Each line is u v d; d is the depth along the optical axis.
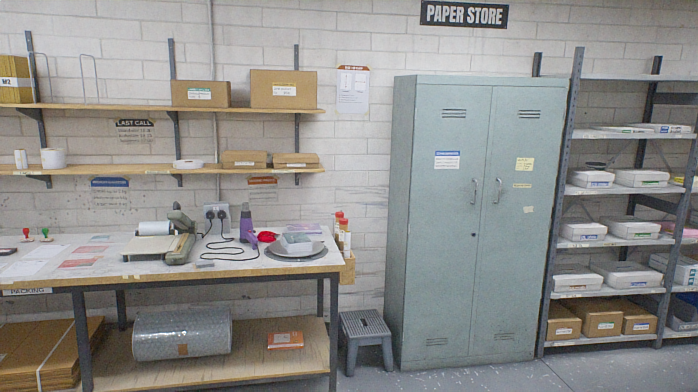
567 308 3.378
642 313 3.297
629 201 3.470
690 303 3.480
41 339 2.588
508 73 3.113
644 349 3.277
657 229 3.083
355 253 3.212
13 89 2.383
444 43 2.985
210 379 2.457
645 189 2.965
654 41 3.251
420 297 2.827
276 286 3.161
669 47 3.282
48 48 2.591
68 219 2.816
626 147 3.407
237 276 2.312
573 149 3.332
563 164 2.816
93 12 2.589
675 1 3.209
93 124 2.720
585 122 3.300
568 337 3.150
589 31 3.147
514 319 2.990
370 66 2.931
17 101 2.397
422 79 2.515
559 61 3.157
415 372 2.924
